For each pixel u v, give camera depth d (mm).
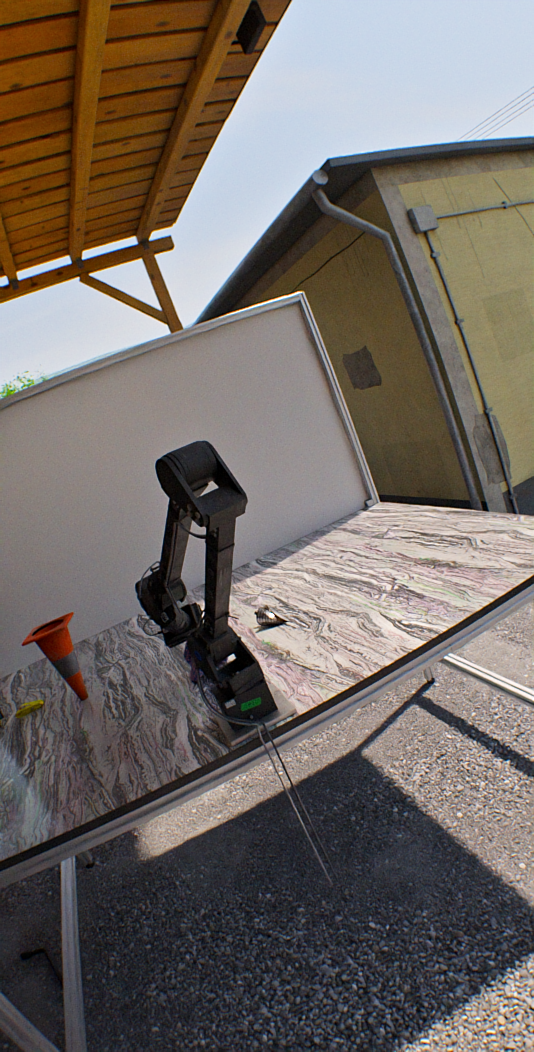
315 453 2306
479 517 1715
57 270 4153
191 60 2165
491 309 3419
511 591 1185
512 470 3582
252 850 1933
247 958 1467
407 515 2044
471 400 3420
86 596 2058
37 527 1975
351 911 1512
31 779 1142
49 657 1432
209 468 848
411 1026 1097
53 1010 1424
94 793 1010
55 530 1998
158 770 1020
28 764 1218
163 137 2855
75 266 4196
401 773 2050
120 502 2068
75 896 1695
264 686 1055
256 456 2225
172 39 1958
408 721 2357
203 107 2651
